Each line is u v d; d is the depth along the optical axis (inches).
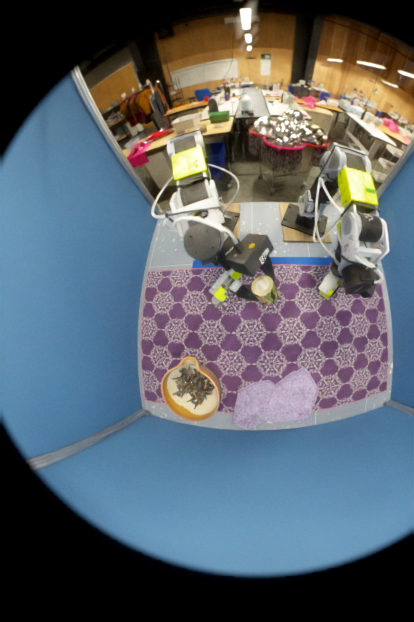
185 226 9.86
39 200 3.63
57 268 7.56
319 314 21.64
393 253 20.38
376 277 13.87
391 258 20.99
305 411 16.80
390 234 20.46
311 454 11.25
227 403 18.62
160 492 4.37
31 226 3.59
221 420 17.92
